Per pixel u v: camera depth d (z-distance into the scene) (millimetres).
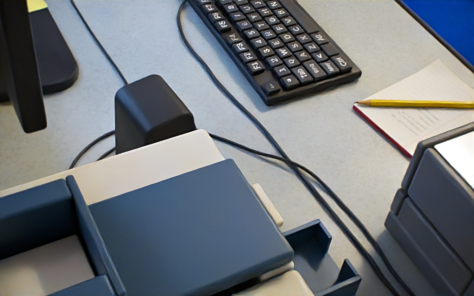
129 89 593
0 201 430
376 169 728
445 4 1486
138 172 521
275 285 463
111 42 838
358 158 737
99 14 874
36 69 547
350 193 702
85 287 393
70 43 830
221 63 828
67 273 436
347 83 821
